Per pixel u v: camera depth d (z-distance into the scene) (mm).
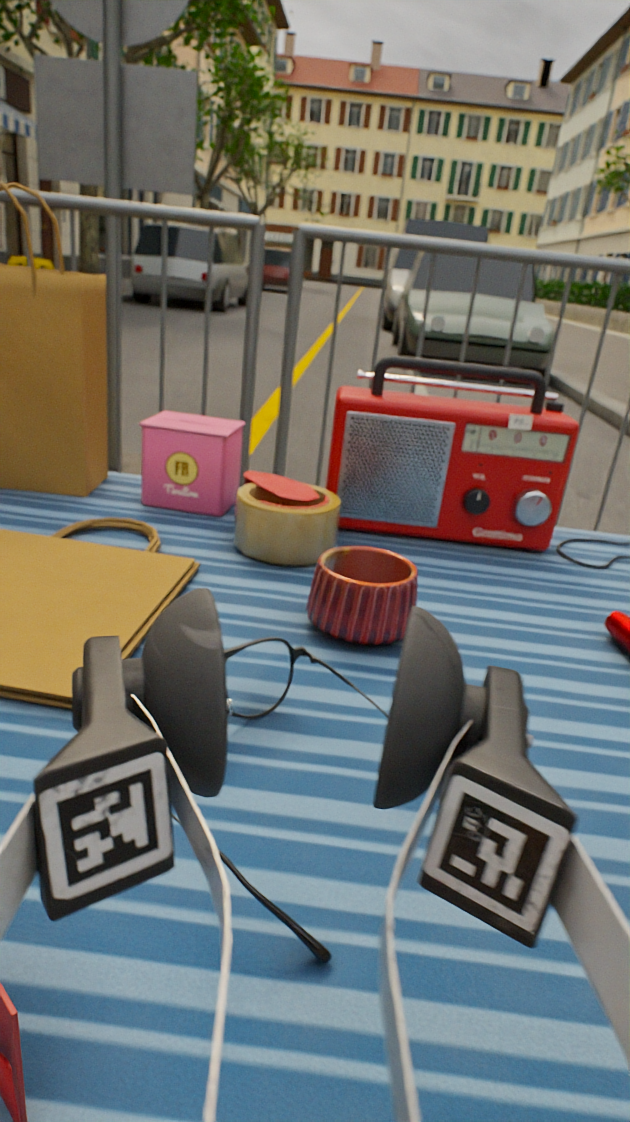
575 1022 268
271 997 265
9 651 442
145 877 108
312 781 378
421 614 134
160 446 722
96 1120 222
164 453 724
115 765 102
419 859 335
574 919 100
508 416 687
